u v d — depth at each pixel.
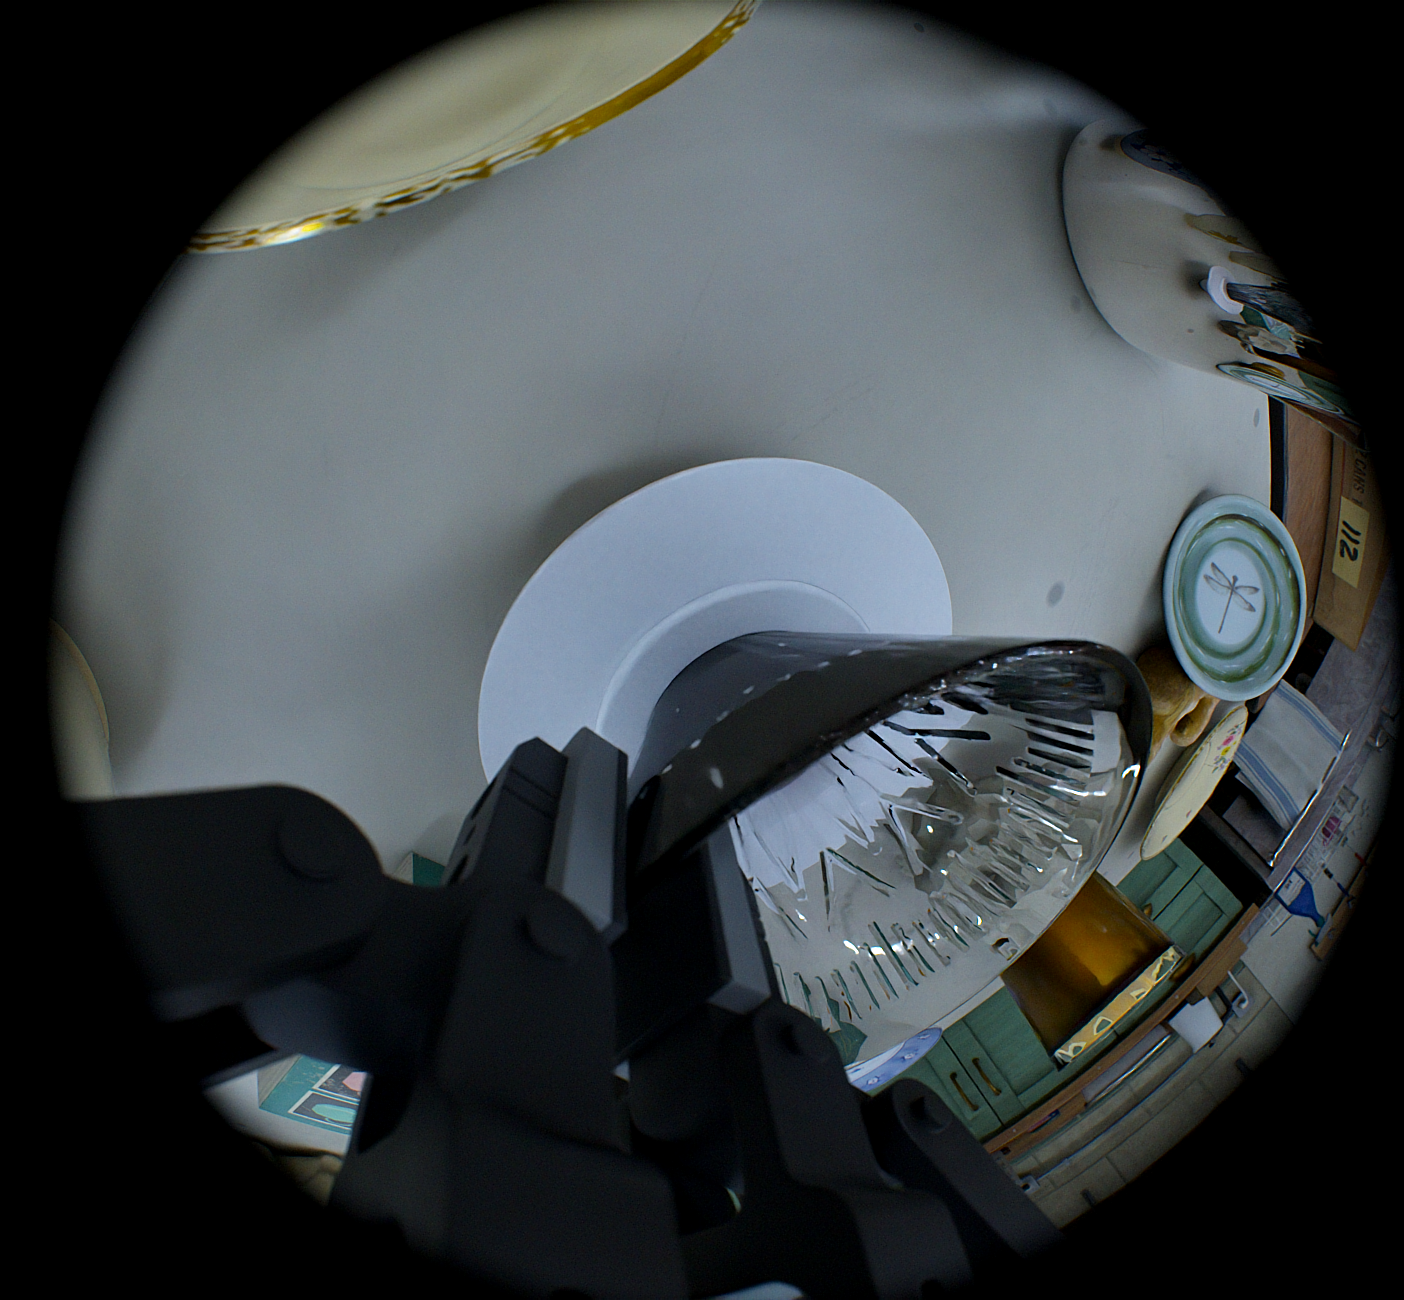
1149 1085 1.294
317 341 0.087
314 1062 0.152
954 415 0.148
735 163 0.097
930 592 0.146
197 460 0.085
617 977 0.069
